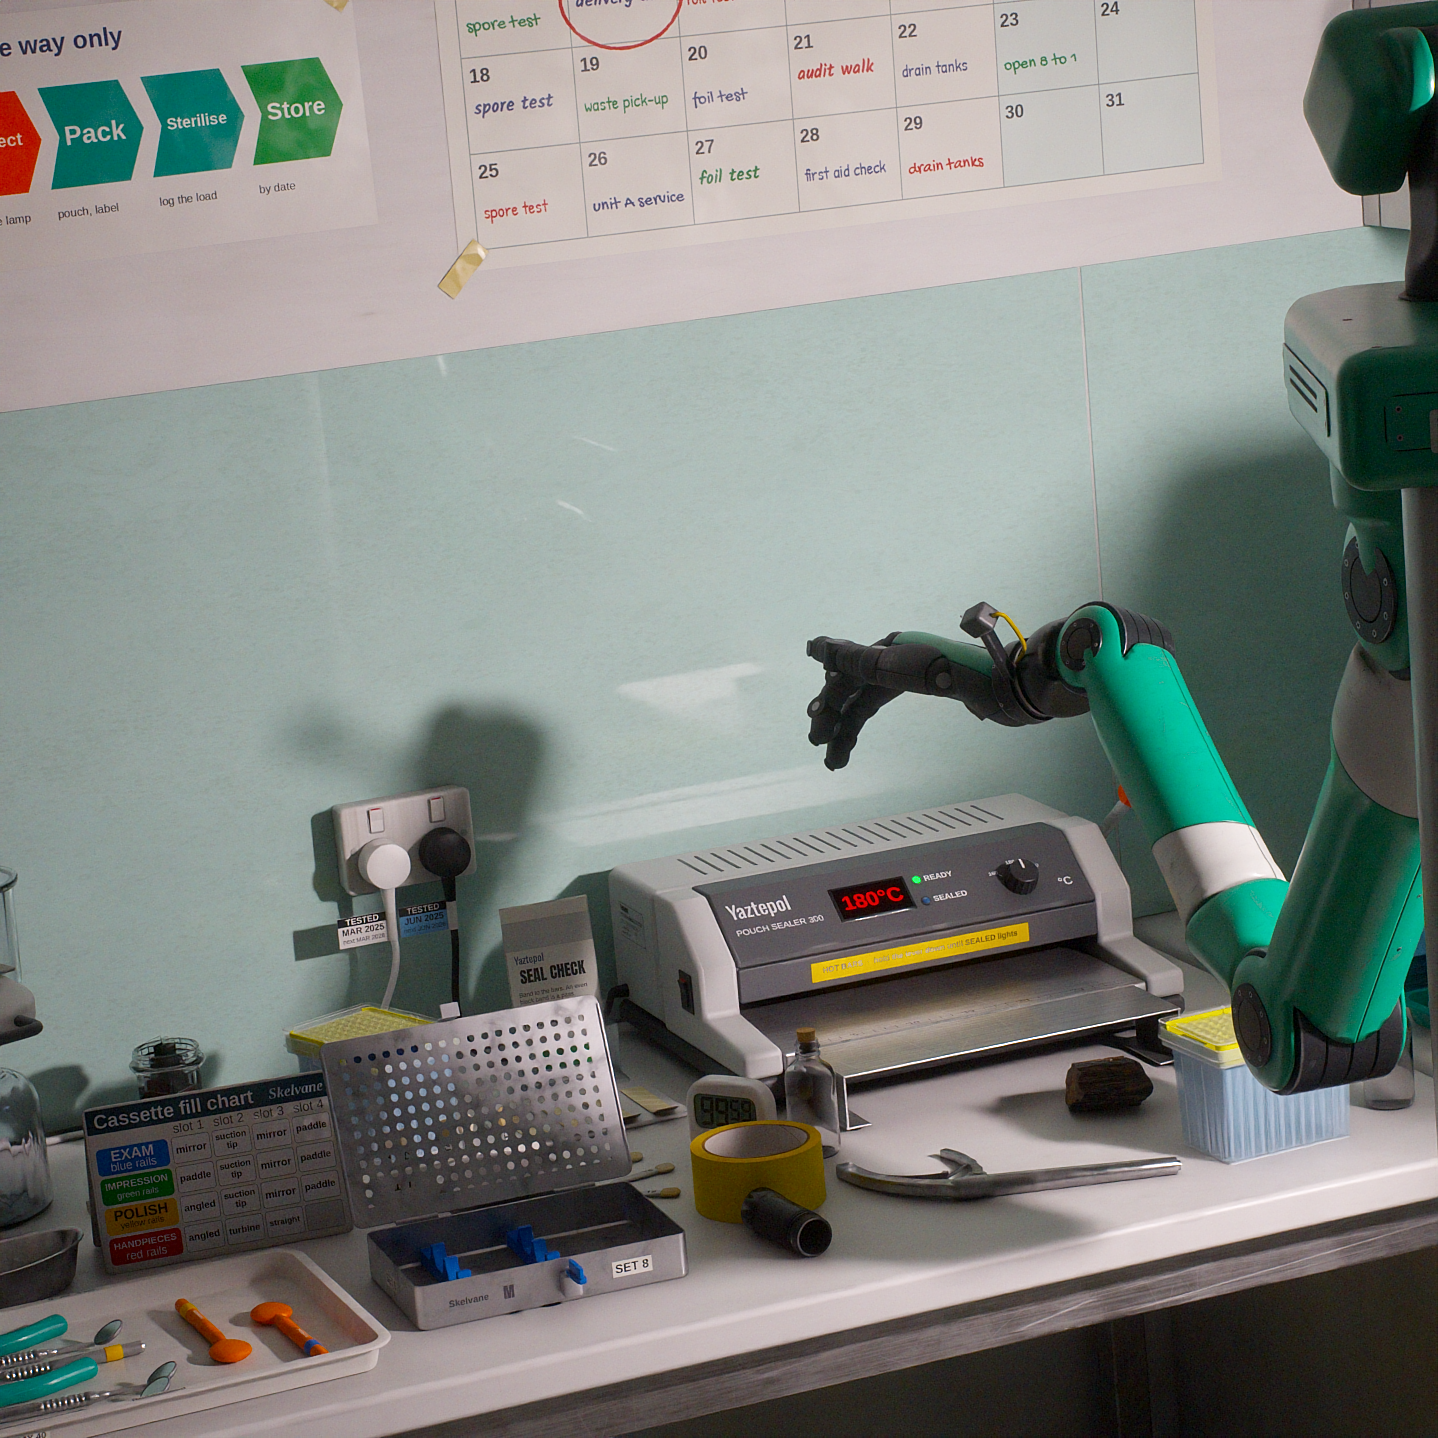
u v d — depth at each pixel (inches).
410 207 140.98
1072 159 149.58
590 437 144.46
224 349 139.47
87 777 139.97
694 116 144.08
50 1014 140.89
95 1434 114.65
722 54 144.06
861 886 142.07
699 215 144.78
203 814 141.66
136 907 141.35
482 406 142.84
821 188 146.26
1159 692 124.12
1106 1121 133.05
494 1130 126.55
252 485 140.35
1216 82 151.08
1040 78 148.59
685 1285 121.89
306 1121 128.95
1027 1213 125.35
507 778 145.45
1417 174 101.53
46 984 140.67
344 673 142.64
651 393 145.01
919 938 141.47
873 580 149.30
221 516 140.14
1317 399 97.61
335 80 139.30
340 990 144.52
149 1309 123.57
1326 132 102.39
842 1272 121.81
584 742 146.28
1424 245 101.50
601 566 145.41
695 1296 120.94
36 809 139.53
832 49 145.50
